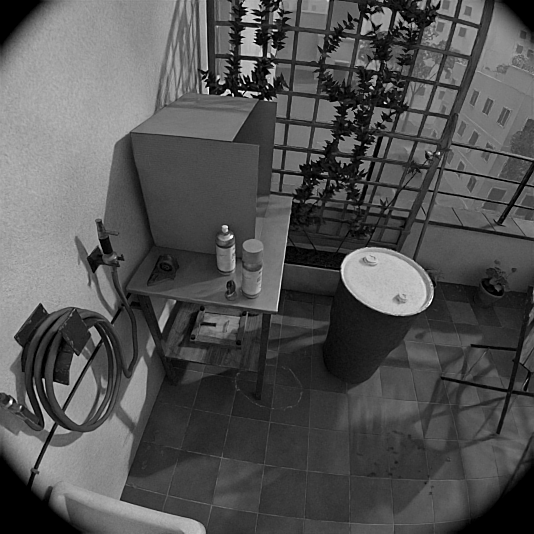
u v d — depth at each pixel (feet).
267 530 3.559
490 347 5.615
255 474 4.103
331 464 4.265
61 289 2.361
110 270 3.091
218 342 4.484
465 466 4.225
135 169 3.313
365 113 4.852
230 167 2.952
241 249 3.660
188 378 5.152
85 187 2.504
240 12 4.107
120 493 3.672
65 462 2.485
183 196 3.251
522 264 6.774
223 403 4.876
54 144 2.055
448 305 6.868
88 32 2.123
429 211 5.376
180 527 2.061
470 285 7.441
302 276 6.492
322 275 6.387
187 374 5.206
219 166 2.960
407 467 4.245
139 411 4.195
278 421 4.720
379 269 4.305
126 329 3.591
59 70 1.936
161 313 4.676
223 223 3.428
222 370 5.320
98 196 2.713
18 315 1.916
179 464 4.111
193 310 5.011
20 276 1.909
